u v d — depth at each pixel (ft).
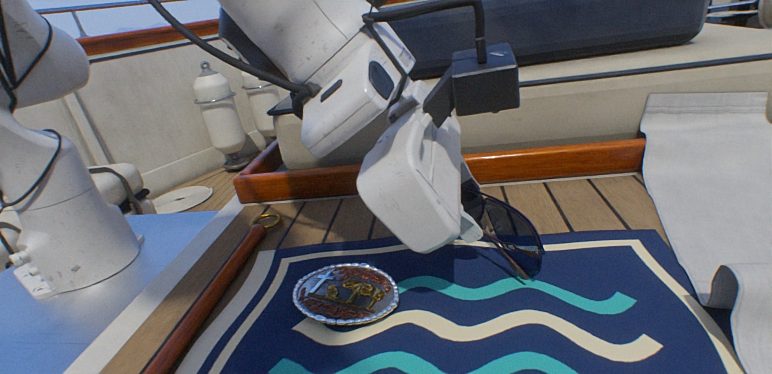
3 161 1.845
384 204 0.924
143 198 5.843
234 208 1.906
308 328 1.088
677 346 0.878
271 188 1.877
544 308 1.034
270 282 1.292
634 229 1.282
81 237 2.096
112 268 2.204
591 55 1.867
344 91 0.868
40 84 1.905
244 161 8.462
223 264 1.443
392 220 0.937
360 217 1.618
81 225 2.089
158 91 7.509
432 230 0.926
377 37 0.930
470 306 1.079
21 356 1.711
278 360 1.000
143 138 7.433
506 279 1.156
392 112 1.241
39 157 1.911
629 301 1.015
